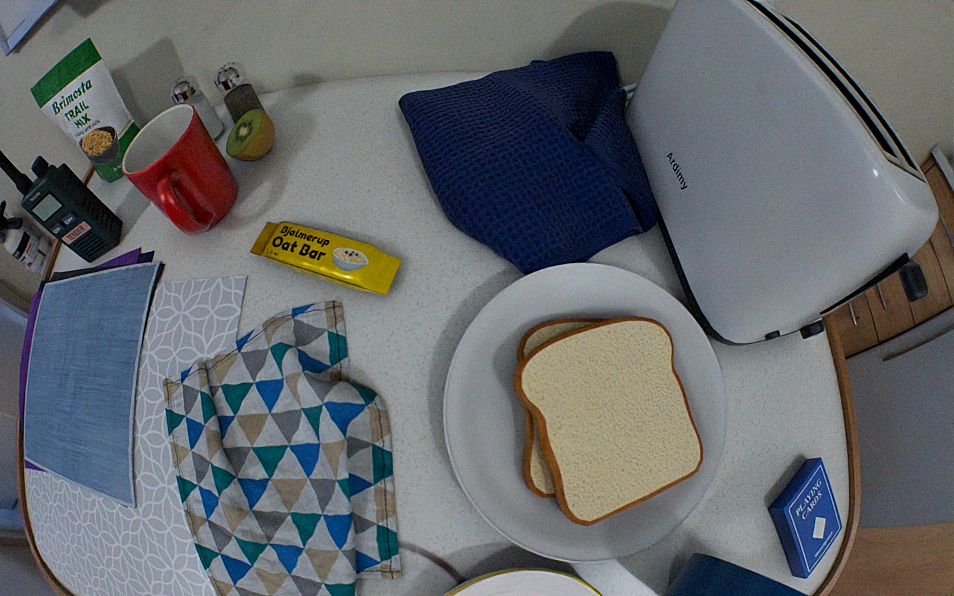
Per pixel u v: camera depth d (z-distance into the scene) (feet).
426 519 0.642
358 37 1.018
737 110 0.553
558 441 0.622
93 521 0.484
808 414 0.743
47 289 0.730
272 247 0.794
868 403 1.907
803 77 0.376
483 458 0.665
